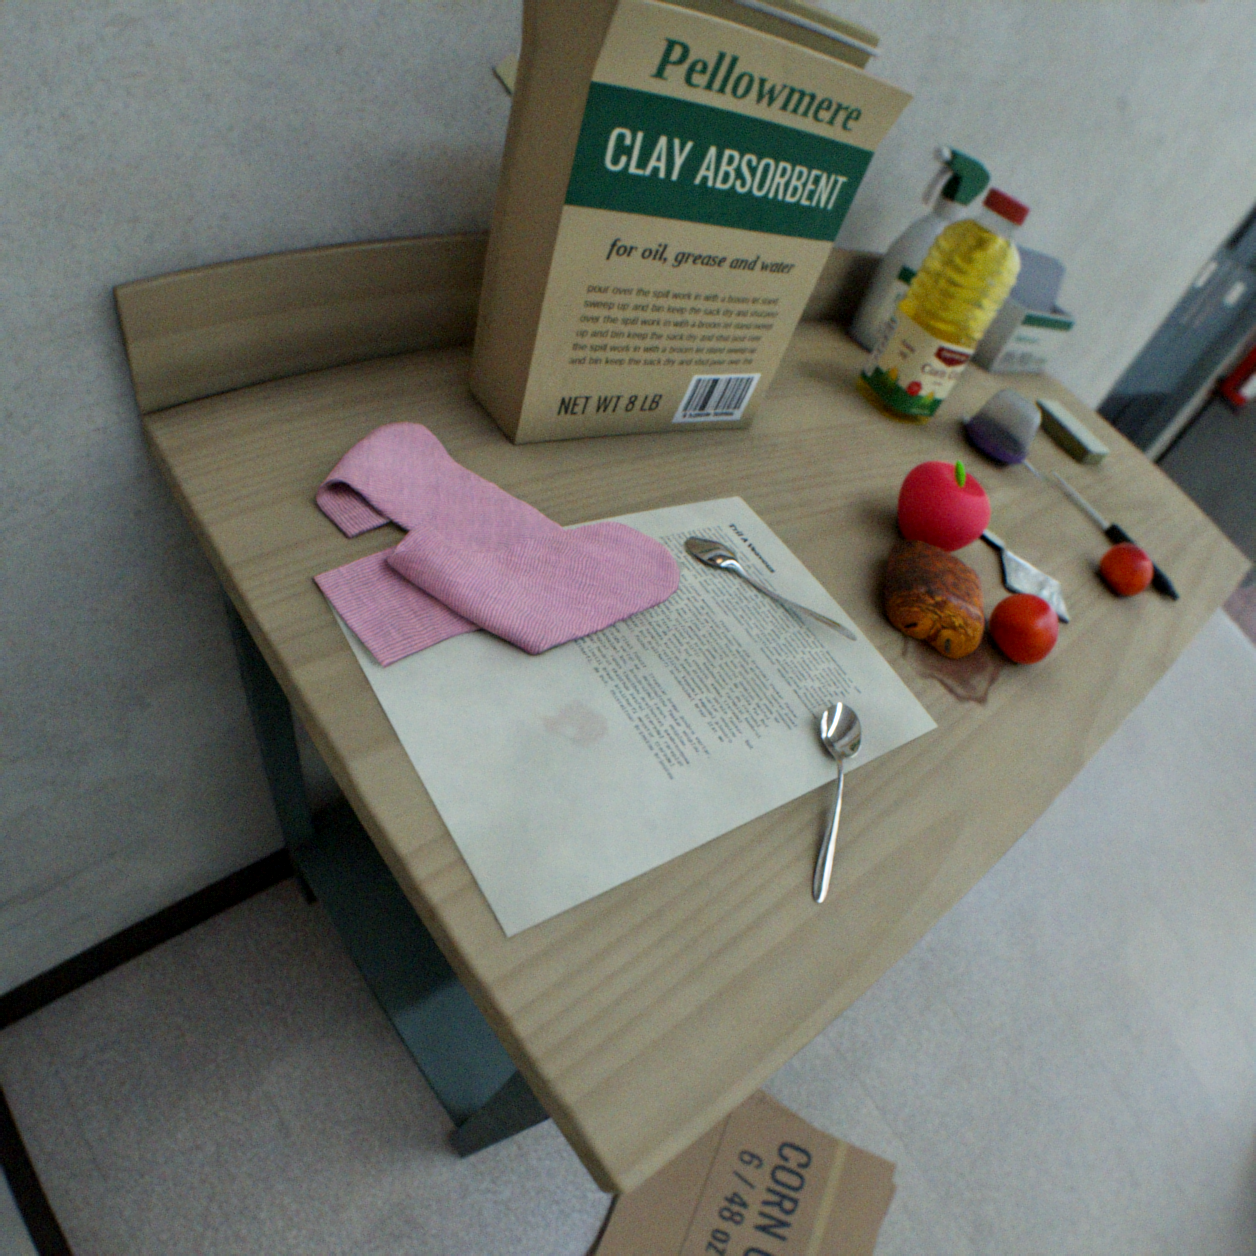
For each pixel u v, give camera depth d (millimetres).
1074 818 1742
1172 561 711
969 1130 1281
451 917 324
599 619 412
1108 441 863
